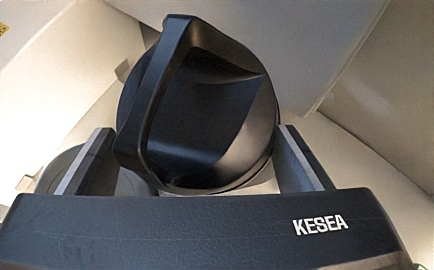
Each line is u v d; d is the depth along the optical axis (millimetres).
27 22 289
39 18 291
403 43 274
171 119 123
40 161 419
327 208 64
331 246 55
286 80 259
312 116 481
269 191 434
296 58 228
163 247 55
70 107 419
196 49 109
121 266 51
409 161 420
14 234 54
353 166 453
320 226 60
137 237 57
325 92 257
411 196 437
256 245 56
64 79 371
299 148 110
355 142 468
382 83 345
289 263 52
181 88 125
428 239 408
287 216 63
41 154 413
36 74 317
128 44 456
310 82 240
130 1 305
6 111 301
